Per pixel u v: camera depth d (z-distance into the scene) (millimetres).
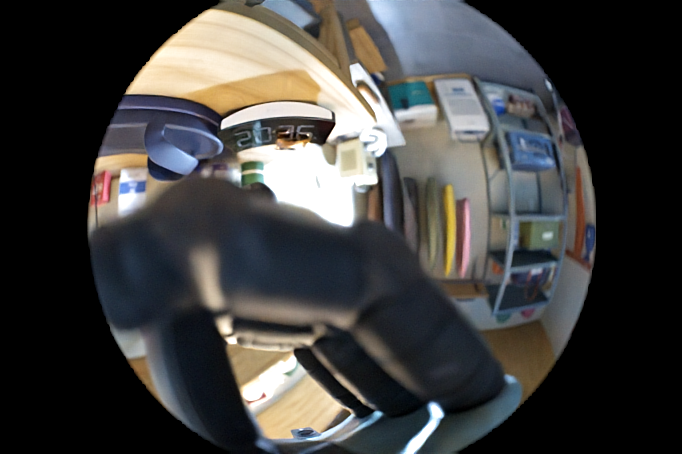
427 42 365
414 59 558
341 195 957
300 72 104
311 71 105
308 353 57
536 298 488
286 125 169
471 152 1016
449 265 883
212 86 77
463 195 1132
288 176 597
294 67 95
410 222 949
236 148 188
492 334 895
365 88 340
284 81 113
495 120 534
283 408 332
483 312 1058
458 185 1144
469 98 591
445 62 490
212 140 135
